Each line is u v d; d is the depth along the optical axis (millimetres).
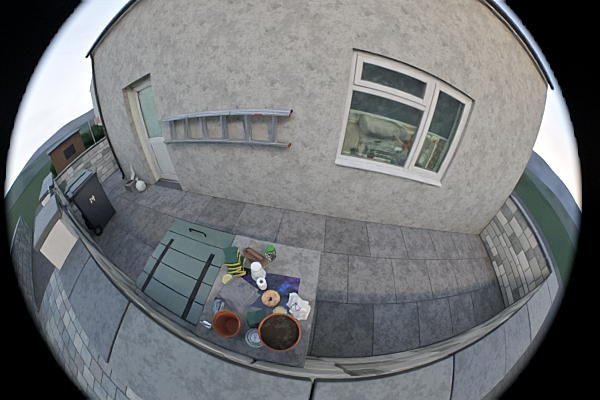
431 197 1728
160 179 2809
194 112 1534
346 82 1177
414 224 2098
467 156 1215
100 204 1568
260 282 758
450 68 728
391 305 1307
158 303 616
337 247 1902
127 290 526
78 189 1035
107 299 280
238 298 707
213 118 1613
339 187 1946
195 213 2188
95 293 264
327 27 859
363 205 2056
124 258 1401
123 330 228
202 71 1238
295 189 2093
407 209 1946
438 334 899
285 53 1085
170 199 2376
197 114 1588
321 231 2082
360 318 1244
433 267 1585
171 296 654
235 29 929
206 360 268
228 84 1336
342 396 201
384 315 1235
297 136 1626
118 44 703
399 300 1336
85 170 1458
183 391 158
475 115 886
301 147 1701
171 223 1998
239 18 845
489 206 1475
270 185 2125
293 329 524
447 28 445
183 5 622
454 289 1267
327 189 2000
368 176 1765
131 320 274
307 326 625
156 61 1091
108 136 1965
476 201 1524
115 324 226
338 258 1787
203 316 605
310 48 1024
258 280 731
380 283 1521
